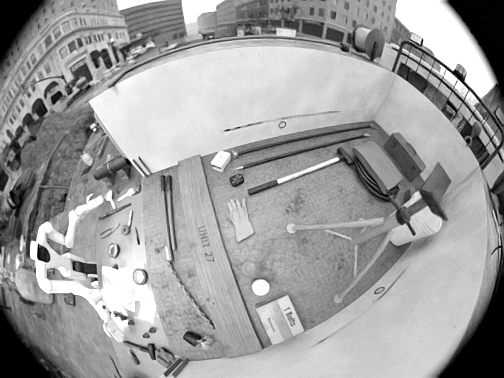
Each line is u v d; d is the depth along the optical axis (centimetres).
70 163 395.9
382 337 19.7
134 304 64.8
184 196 95.6
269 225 88.3
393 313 26.8
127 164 108.8
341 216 88.3
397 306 28.5
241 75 75.1
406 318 18.7
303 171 102.9
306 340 45.0
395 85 96.5
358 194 95.8
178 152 106.4
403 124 108.8
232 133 110.1
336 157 109.2
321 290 66.2
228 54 62.4
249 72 74.8
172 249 78.5
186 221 86.8
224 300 63.8
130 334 51.6
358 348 22.3
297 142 123.5
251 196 98.6
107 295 64.2
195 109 84.2
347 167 108.9
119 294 66.4
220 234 83.3
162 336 55.5
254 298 67.0
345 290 56.4
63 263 54.0
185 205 92.3
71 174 378.3
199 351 49.0
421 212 48.2
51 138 346.7
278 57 70.0
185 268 75.7
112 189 112.3
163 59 61.6
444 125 55.1
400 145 100.8
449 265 17.4
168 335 52.9
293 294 66.8
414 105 84.2
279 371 28.1
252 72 75.2
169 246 78.9
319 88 95.7
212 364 41.2
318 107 112.2
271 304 56.6
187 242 83.8
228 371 34.0
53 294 83.7
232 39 71.2
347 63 78.3
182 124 89.3
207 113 89.6
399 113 108.6
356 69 83.4
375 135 132.9
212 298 64.2
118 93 55.0
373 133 134.7
